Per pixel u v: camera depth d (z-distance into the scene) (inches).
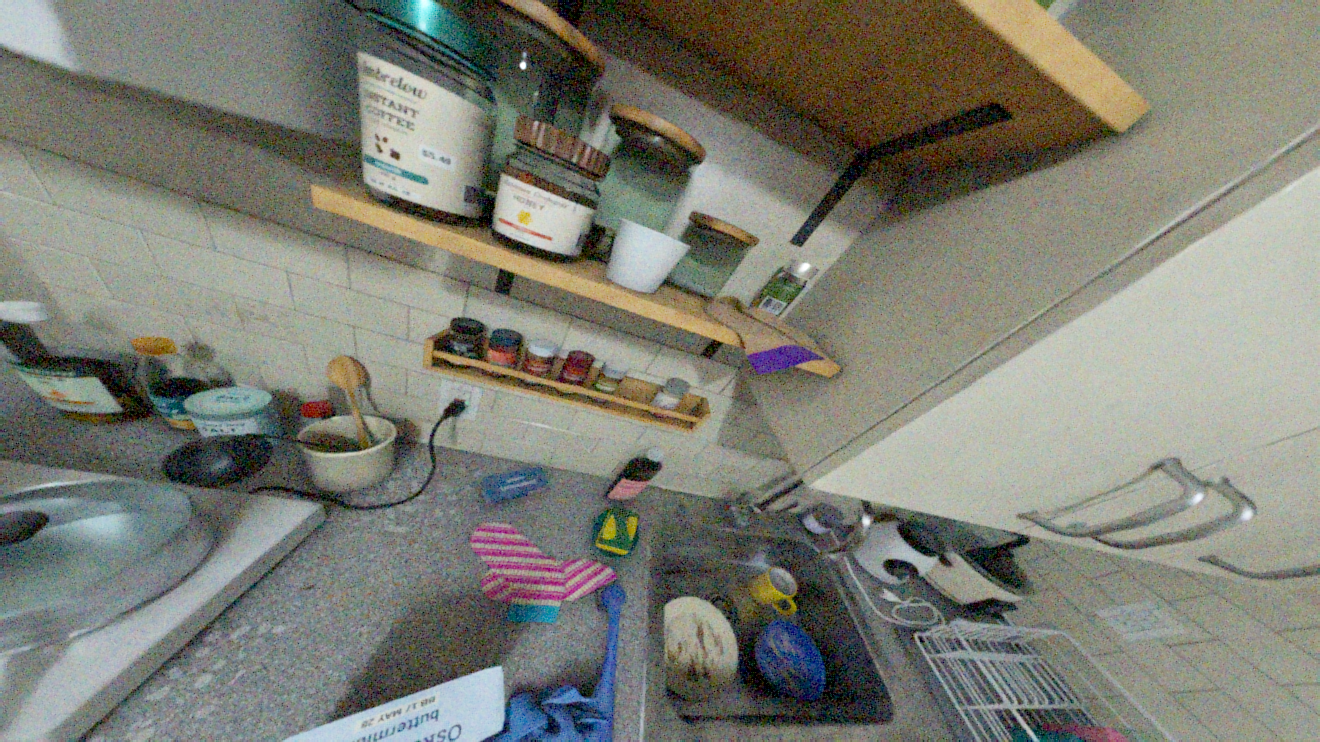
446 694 10.62
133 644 12.02
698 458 29.82
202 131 13.61
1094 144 8.74
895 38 7.95
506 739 14.61
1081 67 7.19
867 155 14.28
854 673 25.43
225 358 21.24
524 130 8.34
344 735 9.24
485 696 10.90
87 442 18.90
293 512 17.45
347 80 8.49
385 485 22.98
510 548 22.19
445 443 27.67
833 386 13.42
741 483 32.91
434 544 20.82
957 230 11.44
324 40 7.63
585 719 15.89
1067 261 8.07
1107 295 7.16
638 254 10.48
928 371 10.01
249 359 21.33
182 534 12.87
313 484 21.33
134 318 19.16
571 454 29.06
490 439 27.41
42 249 16.45
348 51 8.20
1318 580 21.68
